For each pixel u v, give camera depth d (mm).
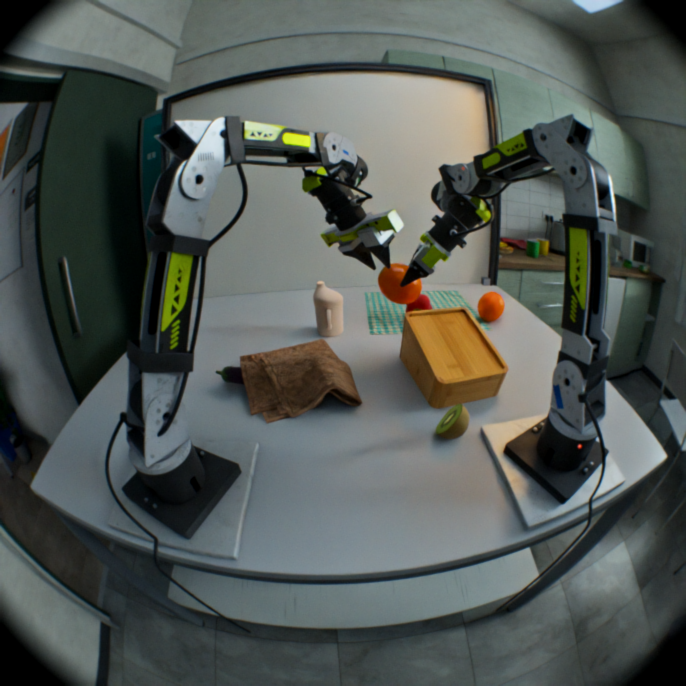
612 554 708
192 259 317
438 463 441
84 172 810
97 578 678
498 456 422
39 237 626
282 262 1145
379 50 1414
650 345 1844
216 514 349
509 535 307
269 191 1032
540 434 403
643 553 560
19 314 993
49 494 294
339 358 733
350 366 700
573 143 285
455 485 400
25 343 1071
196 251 313
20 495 827
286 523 358
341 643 695
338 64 803
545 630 517
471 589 698
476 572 755
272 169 999
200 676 390
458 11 1157
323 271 1167
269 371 591
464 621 722
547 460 377
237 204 1044
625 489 298
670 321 1529
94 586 616
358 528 351
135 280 1387
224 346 807
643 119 1011
